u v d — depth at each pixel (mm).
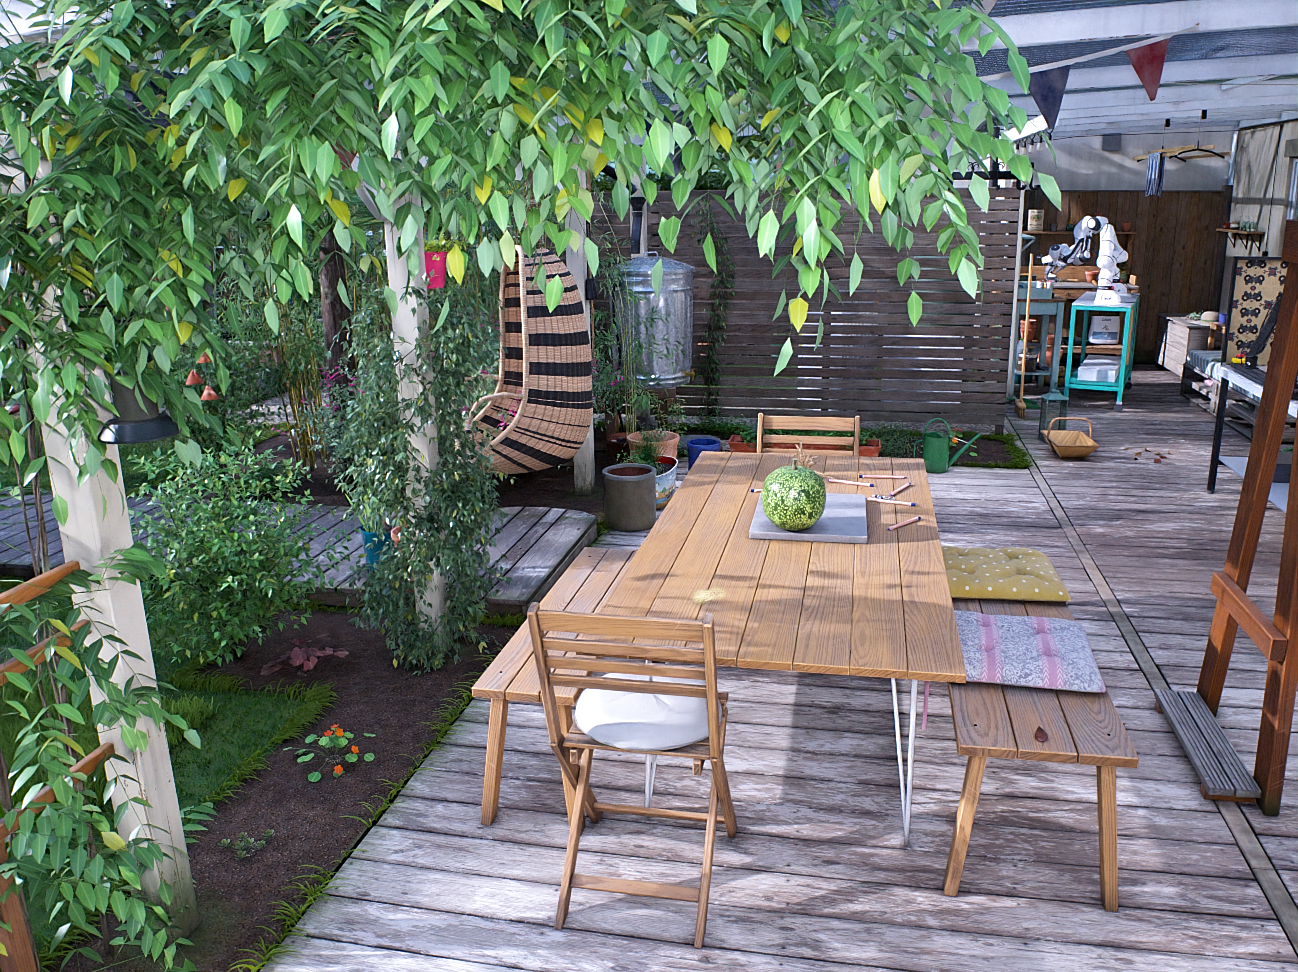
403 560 3885
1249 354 5542
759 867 2782
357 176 1896
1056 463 6846
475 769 3292
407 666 4002
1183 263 10372
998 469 6725
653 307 6811
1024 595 3371
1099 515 5737
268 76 1601
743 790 3151
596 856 2844
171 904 2460
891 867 2768
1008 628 3045
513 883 2732
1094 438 7518
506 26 1650
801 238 1524
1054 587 3372
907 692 3753
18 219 1929
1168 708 3456
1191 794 3057
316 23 1770
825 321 7605
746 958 2443
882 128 1477
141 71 1768
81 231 1841
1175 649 4038
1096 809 3002
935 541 3112
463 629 4261
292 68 1660
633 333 6733
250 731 3547
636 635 2308
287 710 3694
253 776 3262
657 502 5977
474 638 4063
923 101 1593
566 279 5299
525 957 2458
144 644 2342
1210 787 2985
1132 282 10235
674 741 2500
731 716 3603
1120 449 7187
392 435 3684
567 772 2669
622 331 7080
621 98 1544
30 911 2620
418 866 2812
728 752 3368
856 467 3965
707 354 7831
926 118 1613
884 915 2582
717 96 1439
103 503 2134
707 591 2751
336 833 2962
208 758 3373
